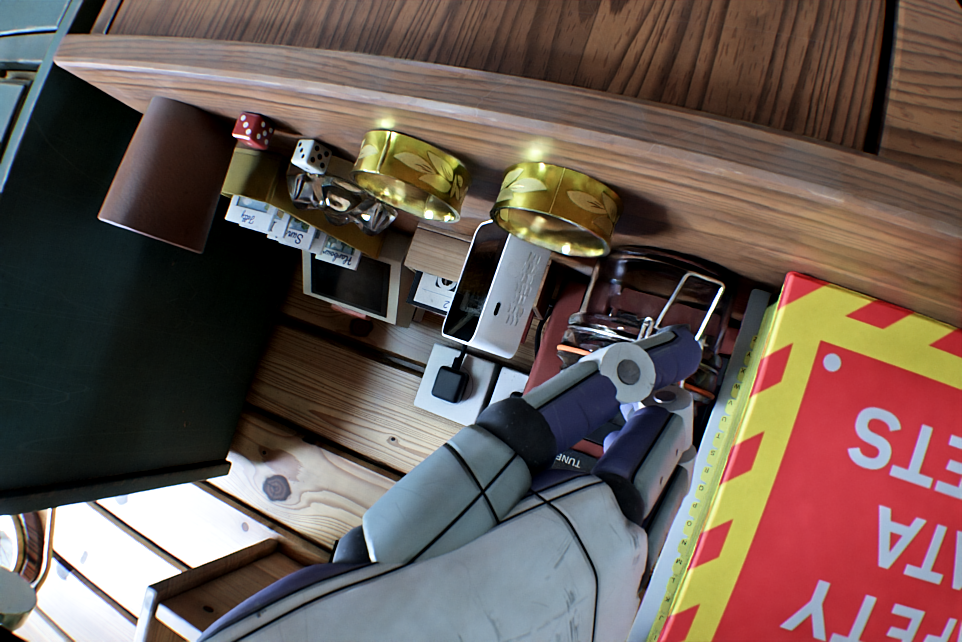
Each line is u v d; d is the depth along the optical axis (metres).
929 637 0.205
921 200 0.148
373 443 0.670
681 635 0.230
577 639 0.112
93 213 0.424
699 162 0.171
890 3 0.174
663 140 0.174
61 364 0.438
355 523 0.665
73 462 0.476
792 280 0.233
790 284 0.233
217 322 0.613
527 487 0.117
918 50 0.162
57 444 0.454
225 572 0.589
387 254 0.506
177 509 0.747
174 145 0.294
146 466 0.571
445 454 0.119
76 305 0.436
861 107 0.167
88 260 0.434
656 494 0.128
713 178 0.175
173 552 0.742
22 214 0.366
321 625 0.091
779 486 0.227
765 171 0.163
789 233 0.196
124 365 0.505
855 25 0.169
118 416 0.515
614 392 0.131
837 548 0.219
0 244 0.356
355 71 0.211
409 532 0.105
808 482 0.225
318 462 0.689
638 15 0.193
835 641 0.215
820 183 0.158
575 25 0.200
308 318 0.717
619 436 0.139
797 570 0.222
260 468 0.713
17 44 0.371
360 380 0.685
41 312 0.406
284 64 0.223
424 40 0.218
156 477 0.576
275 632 0.091
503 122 0.192
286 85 0.223
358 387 0.684
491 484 0.112
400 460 0.657
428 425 0.652
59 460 0.460
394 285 0.520
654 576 0.283
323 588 0.098
